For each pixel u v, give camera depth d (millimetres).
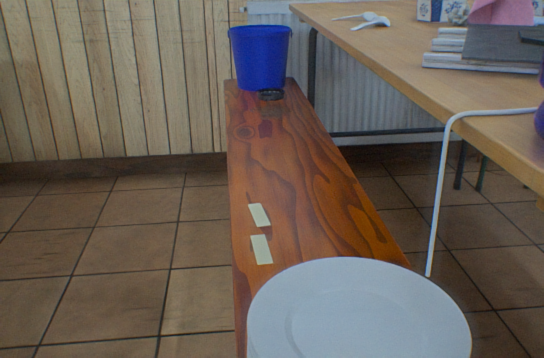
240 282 741
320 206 959
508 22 1101
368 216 920
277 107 1583
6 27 1957
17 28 1962
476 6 1129
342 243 836
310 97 1805
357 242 838
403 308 606
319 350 544
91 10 1960
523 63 726
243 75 1758
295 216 924
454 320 567
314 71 1761
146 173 2261
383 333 567
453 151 2361
